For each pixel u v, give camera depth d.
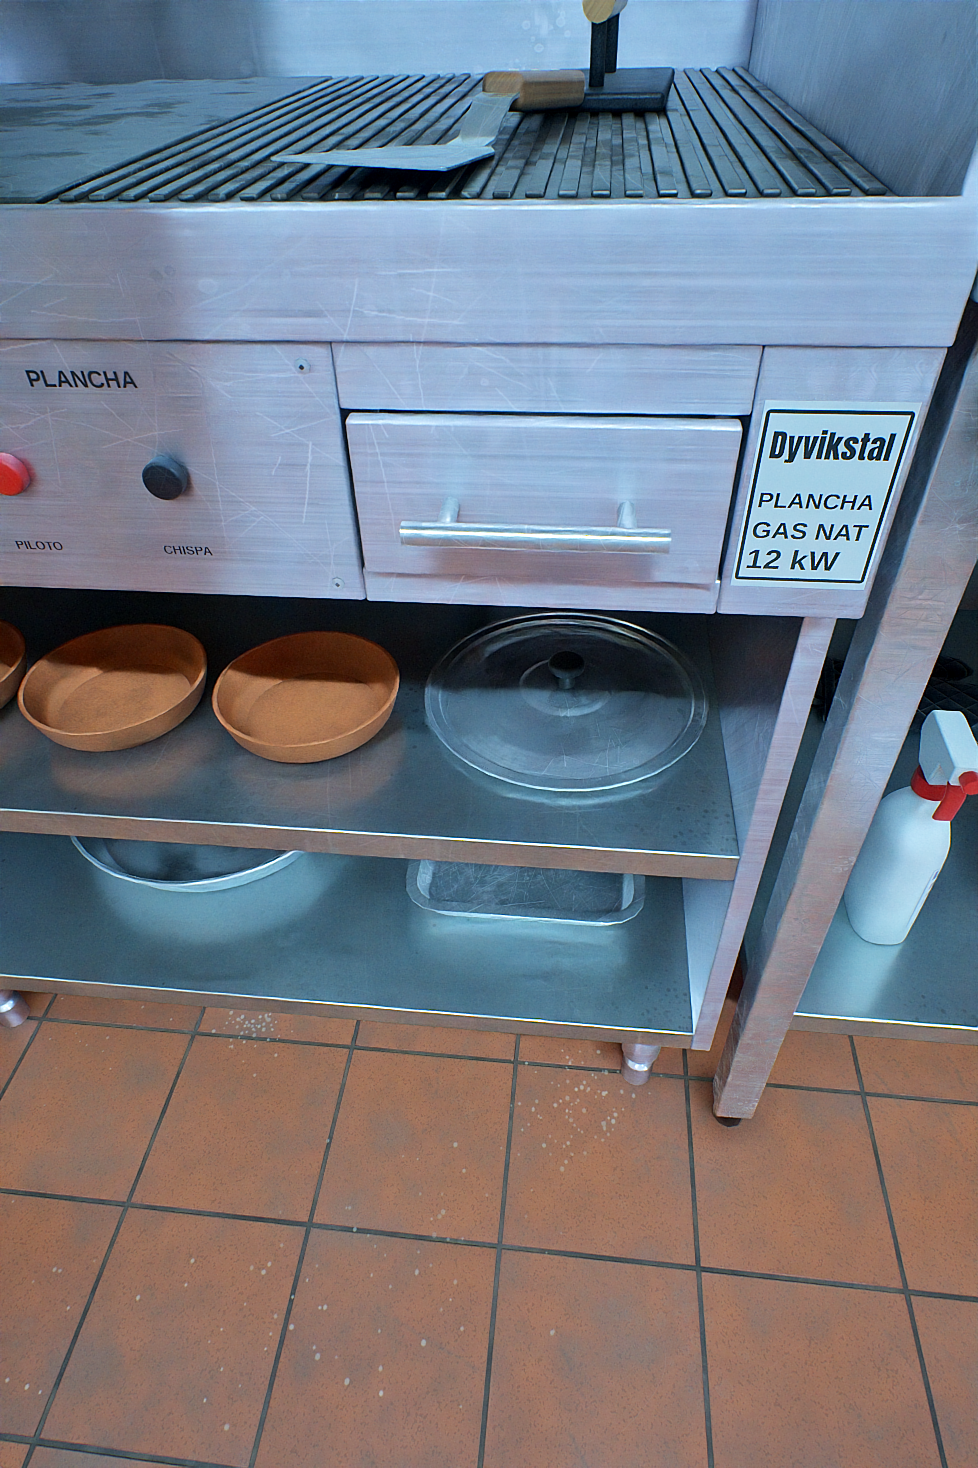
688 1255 0.870
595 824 0.704
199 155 0.556
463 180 0.471
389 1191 0.923
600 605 0.487
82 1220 0.909
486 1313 0.837
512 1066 1.024
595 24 0.640
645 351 0.393
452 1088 1.006
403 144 0.554
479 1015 0.877
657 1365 0.803
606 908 0.970
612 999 0.886
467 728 0.790
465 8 0.880
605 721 0.782
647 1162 0.938
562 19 0.878
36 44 0.940
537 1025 0.875
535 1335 0.823
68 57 0.944
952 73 0.362
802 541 0.447
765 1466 0.747
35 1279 0.869
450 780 0.746
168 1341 0.827
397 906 0.981
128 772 0.764
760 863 0.676
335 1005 0.892
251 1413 0.784
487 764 0.749
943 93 0.371
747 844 0.663
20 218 0.381
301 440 0.440
